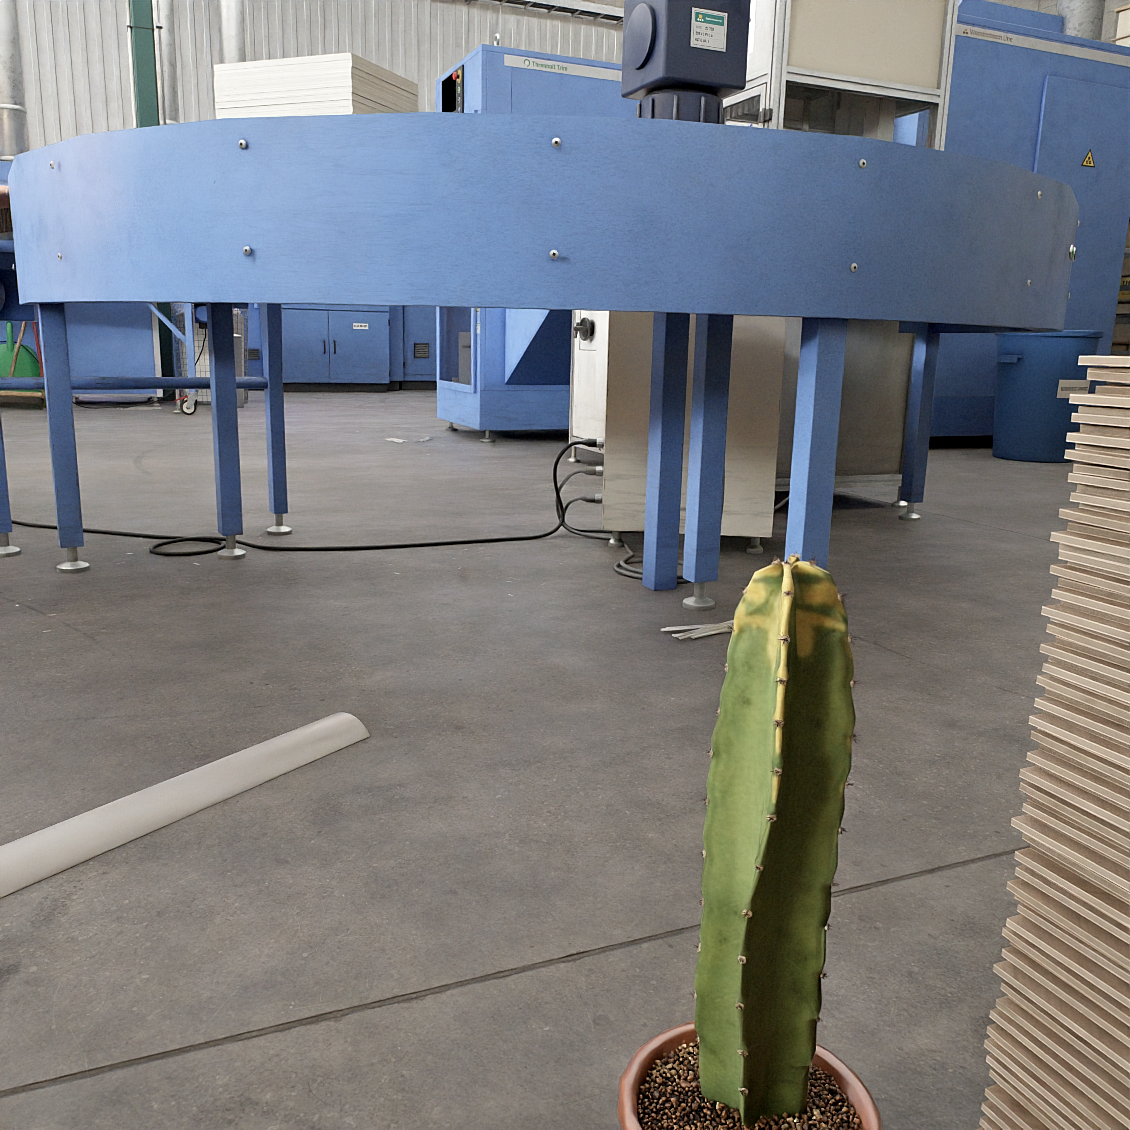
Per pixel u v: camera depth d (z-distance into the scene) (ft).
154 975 2.900
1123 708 1.334
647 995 2.867
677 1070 2.099
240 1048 2.614
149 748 4.461
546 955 3.040
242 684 5.296
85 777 4.159
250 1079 2.507
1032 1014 1.521
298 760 4.318
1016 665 5.945
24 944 3.029
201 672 5.464
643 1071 2.083
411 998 2.828
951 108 16.724
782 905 1.883
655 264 5.047
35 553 8.201
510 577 7.797
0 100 28.601
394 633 6.264
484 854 3.623
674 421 7.251
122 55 34.151
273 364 8.851
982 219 5.785
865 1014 2.809
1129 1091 1.370
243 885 3.381
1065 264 7.071
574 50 40.217
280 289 5.259
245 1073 2.527
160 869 3.468
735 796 1.873
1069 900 1.437
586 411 14.462
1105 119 18.002
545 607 6.957
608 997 2.854
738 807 1.875
